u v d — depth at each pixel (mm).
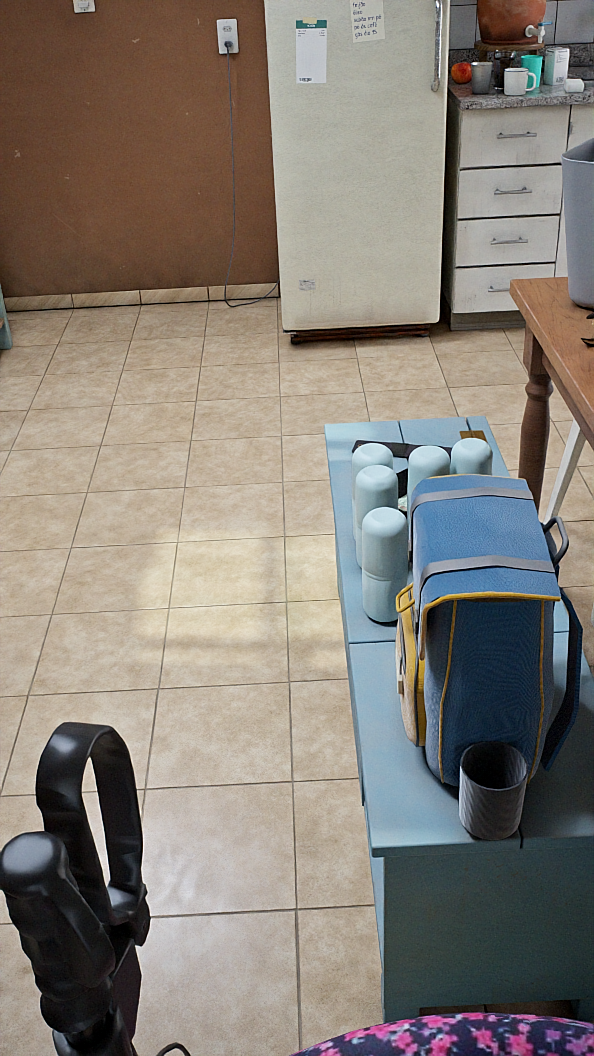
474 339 3841
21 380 3714
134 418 3401
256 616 2452
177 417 3393
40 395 3594
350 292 3677
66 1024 403
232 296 4314
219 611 2475
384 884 1344
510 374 3559
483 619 1195
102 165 4007
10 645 2400
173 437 3271
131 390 3593
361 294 3683
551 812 1326
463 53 3793
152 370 3734
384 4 3156
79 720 2171
